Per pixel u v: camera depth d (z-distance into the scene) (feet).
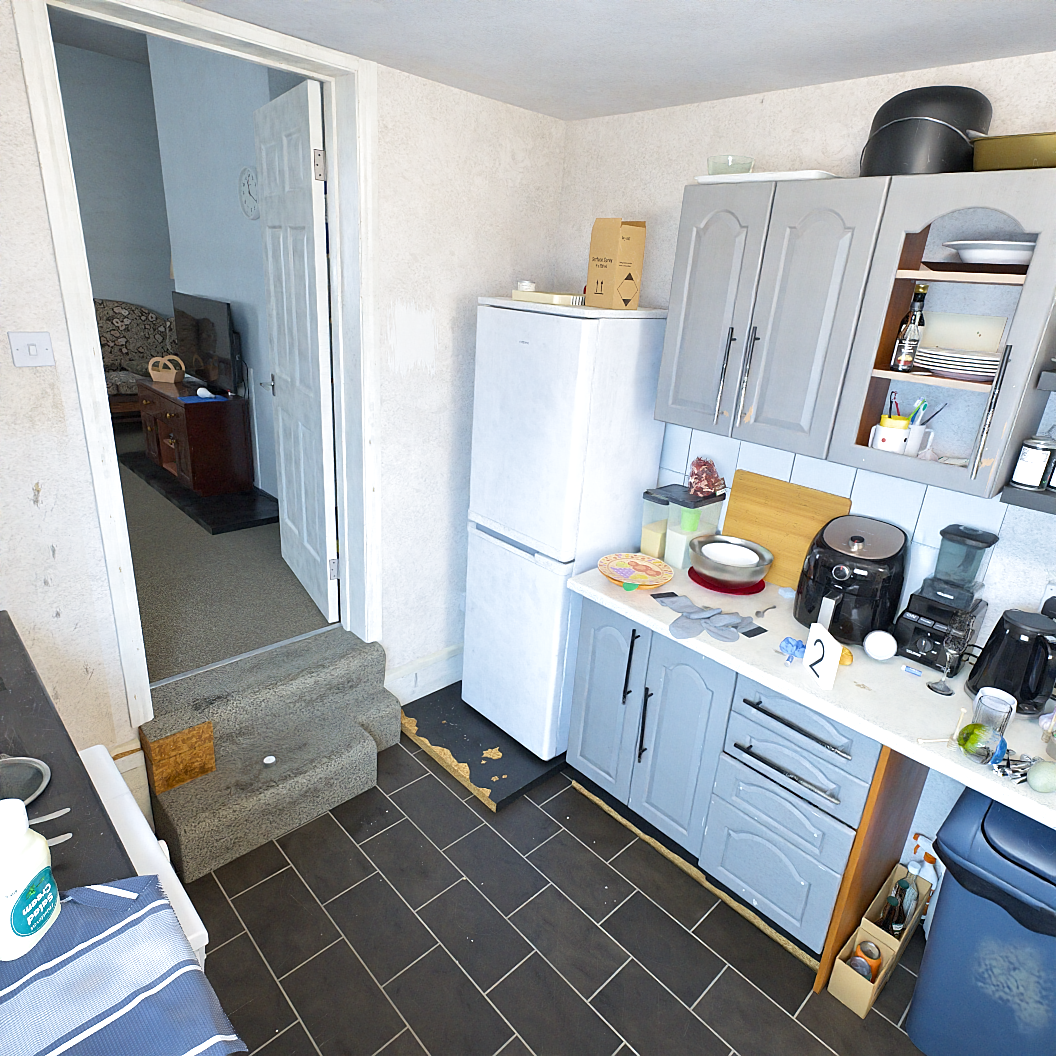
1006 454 5.377
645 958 6.662
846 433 6.096
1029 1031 5.334
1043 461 5.391
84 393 6.065
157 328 19.425
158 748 7.133
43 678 6.572
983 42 5.337
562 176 9.150
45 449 6.036
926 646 6.222
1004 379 5.192
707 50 5.913
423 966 6.431
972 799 5.379
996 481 5.421
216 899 6.943
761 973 6.610
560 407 7.444
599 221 7.231
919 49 5.570
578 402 7.271
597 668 7.748
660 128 7.988
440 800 8.404
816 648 6.006
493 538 8.733
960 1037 5.757
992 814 5.223
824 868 6.069
